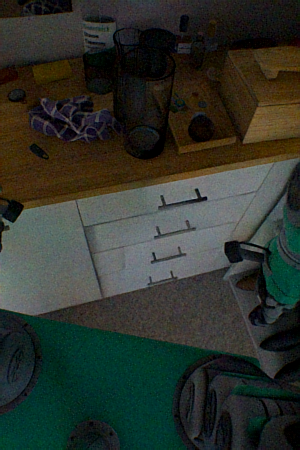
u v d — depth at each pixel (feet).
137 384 1.853
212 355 1.957
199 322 4.864
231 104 2.615
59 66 2.790
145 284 4.703
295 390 1.307
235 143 2.570
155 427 1.749
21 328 1.816
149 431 1.736
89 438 1.400
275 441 0.823
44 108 2.431
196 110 2.698
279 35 3.364
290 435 0.844
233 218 3.520
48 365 1.862
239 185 2.917
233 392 1.218
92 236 2.977
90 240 3.035
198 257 4.321
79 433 1.683
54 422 1.717
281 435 0.854
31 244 2.795
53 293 3.973
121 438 1.708
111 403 1.793
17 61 2.844
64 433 1.695
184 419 1.600
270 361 4.412
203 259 4.452
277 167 2.826
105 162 2.379
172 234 3.136
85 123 2.413
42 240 2.788
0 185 2.164
